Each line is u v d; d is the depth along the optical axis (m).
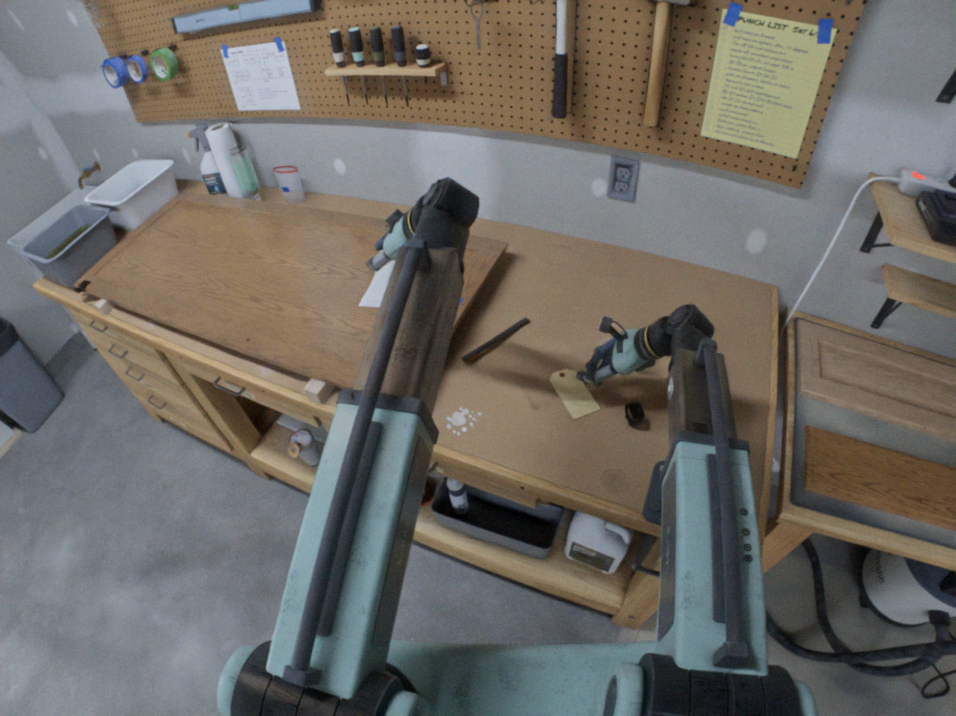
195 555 1.720
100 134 1.849
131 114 1.670
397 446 0.448
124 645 1.468
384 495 0.428
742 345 1.061
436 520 1.574
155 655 1.453
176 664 1.438
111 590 1.609
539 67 1.017
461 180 1.365
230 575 1.670
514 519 1.556
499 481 0.922
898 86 0.737
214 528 1.796
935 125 0.751
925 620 1.227
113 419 2.181
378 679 0.376
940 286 0.931
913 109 0.750
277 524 1.805
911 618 1.244
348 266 1.243
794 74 0.797
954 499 0.798
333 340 1.074
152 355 1.399
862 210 0.941
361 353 1.043
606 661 0.507
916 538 0.779
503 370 1.057
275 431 1.835
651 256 1.279
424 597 1.608
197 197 1.593
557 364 1.059
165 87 1.463
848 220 0.974
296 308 1.153
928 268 0.945
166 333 1.214
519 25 0.959
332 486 0.436
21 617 1.519
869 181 0.848
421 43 1.071
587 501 0.853
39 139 1.954
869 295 1.073
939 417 0.926
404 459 0.442
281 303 1.170
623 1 0.838
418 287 0.540
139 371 1.614
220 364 1.123
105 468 1.991
